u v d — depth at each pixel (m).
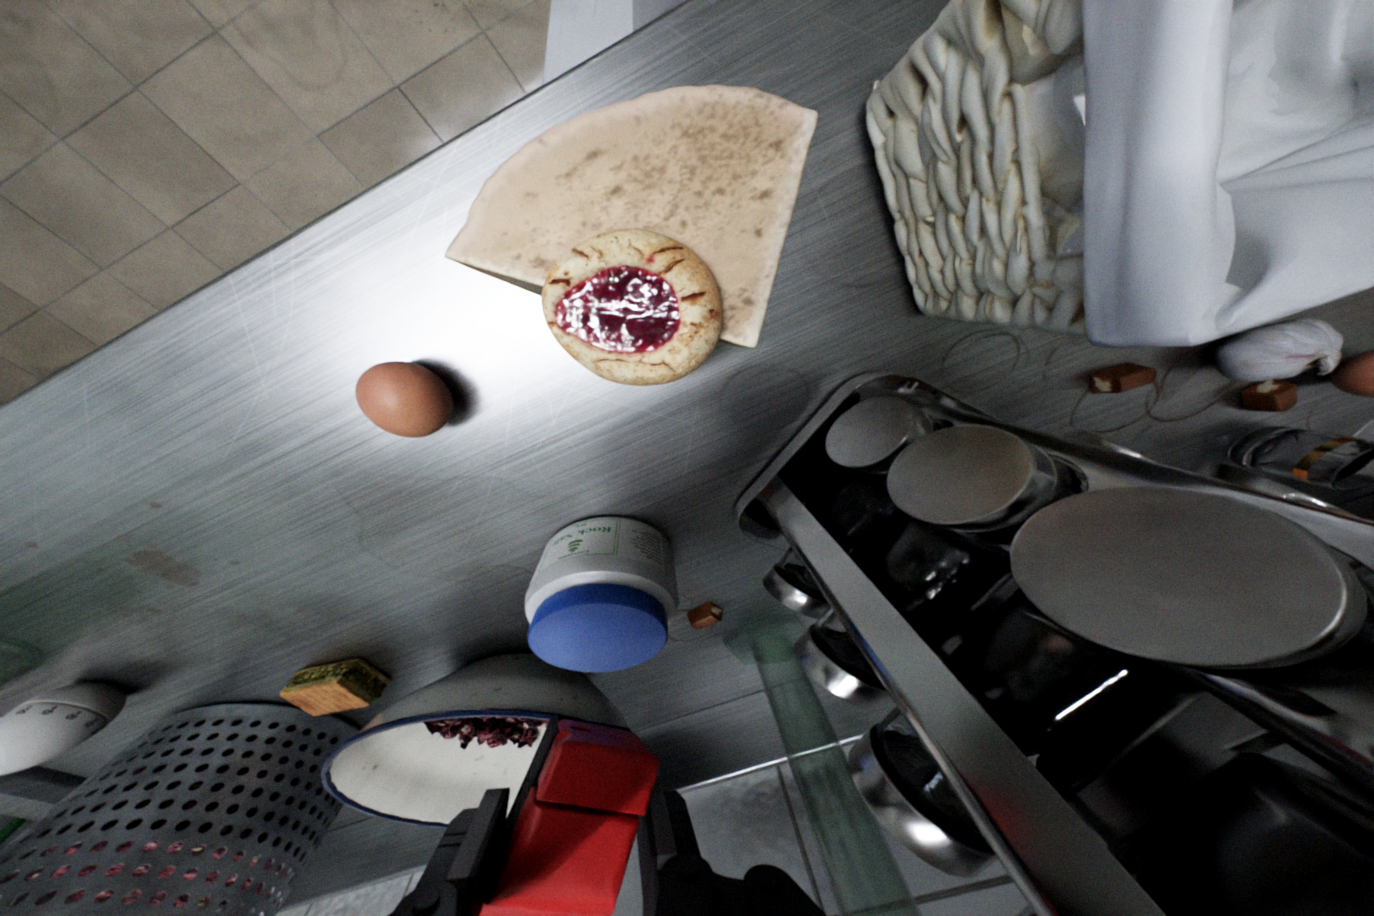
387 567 0.318
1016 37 0.121
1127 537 0.097
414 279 0.218
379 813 0.336
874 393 0.256
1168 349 0.279
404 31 0.725
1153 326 0.129
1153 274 0.120
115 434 0.246
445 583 0.332
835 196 0.215
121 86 0.729
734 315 0.134
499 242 0.122
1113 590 0.095
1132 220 0.115
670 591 0.261
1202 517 0.089
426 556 0.316
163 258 0.865
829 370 0.265
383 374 0.208
